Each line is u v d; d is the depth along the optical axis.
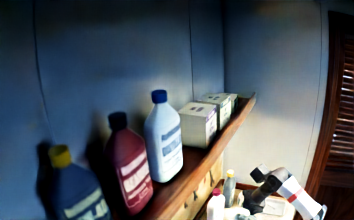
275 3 1.013
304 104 1.122
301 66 1.065
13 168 0.326
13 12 0.284
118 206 0.493
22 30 0.316
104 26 0.507
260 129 1.293
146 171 0.531
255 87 1.225
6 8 0.265
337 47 0.923
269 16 1.055
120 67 0.581
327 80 1.009
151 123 0.575
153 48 0.693
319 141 1.128
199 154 0.758
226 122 0.946
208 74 1.088
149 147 0.593
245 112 1.016
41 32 0.358
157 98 0.577
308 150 1.196
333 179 1.226
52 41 0.387
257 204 0.847
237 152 1.415
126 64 0.600
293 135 1.206
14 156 0.330
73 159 0.474
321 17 0.921
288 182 0.732
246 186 1.400
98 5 0.474
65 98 0.441
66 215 0.328
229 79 1.281
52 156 0.323
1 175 0.296
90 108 0.510
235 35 1.177
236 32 1.168
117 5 0.528
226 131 0.813
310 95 1.090
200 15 0.940
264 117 1.258
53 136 0.421
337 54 0.936
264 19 1.073
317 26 0.950
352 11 0.812
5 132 0.311
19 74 0.330
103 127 0.554
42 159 0.395
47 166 0.407
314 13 0.932
